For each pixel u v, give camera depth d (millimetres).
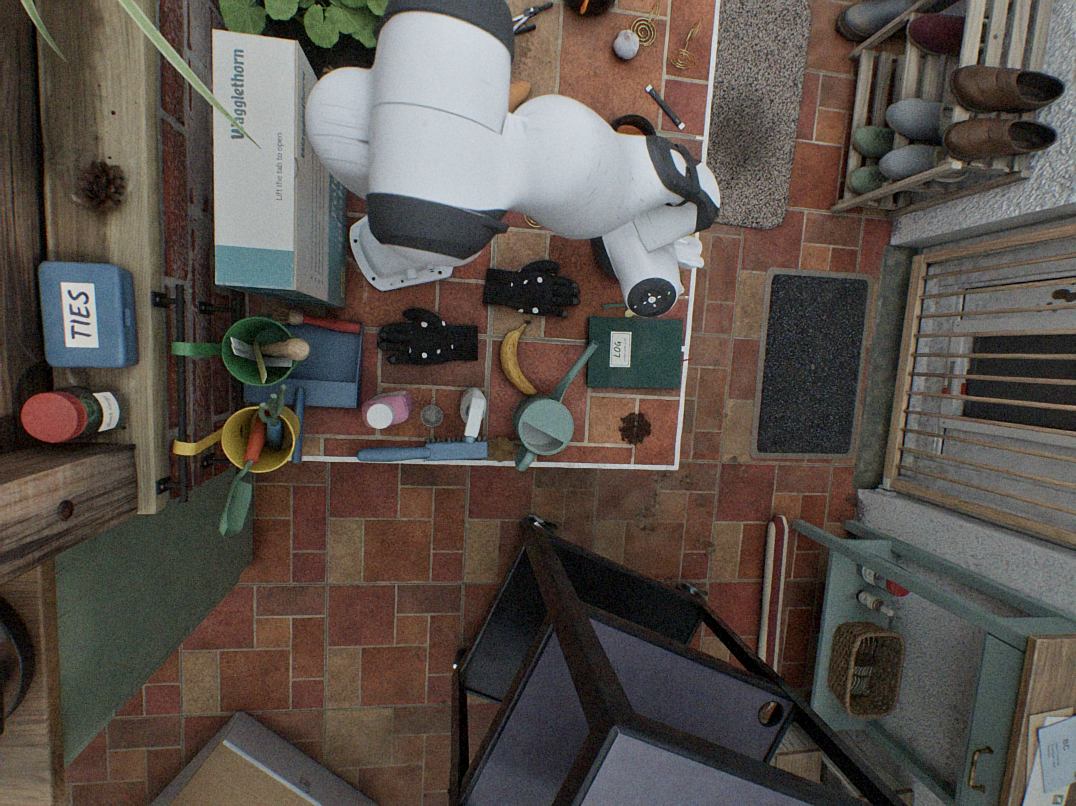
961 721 1574
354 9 821
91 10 646
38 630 804
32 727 820
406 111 394
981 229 1634
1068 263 1467
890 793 996
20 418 643
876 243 1890
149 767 1745
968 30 1369
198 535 1329
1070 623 1264
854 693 1789
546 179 438
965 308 1776
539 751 1200
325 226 885
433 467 1759
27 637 787
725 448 1903
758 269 1838
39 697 816
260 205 718
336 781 1815
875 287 1910
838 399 1936
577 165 433
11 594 793
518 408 1113
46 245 705
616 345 1144
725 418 1890
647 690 1220
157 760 1746
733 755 858
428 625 1824
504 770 1194
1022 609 1380
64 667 876
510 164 438
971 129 1347
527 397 1143
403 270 1024
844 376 1929
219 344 811
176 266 776
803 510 1979
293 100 708
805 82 1782
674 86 1112
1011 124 1384
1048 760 1161
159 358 722
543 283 1098
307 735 1809
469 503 1792
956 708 1591
